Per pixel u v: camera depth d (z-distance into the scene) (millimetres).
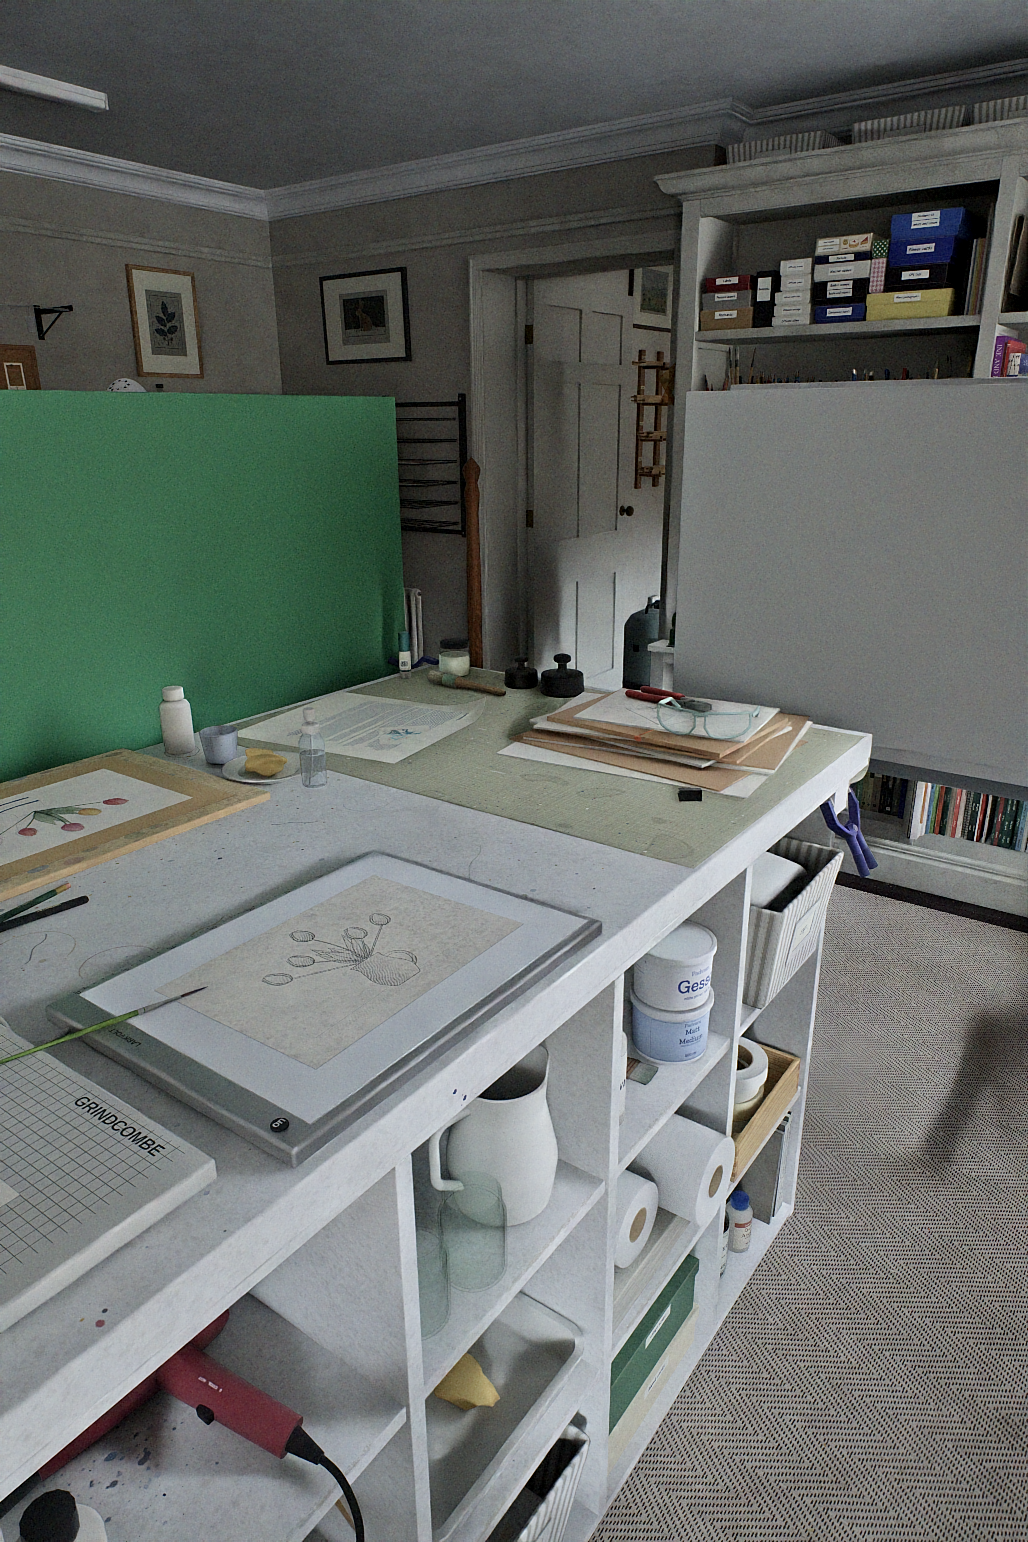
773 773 1497
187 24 2515
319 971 944
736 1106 1646
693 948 1335
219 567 1910
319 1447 845
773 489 1824
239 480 1909
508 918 1043
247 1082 787
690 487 1917
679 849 1253
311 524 2079
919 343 3139
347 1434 873
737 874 1307
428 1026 858
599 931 1037
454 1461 1151
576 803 1406
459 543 4369
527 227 3736
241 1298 1009
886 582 1752
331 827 1331
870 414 1690
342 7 2419
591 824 1332
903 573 1731
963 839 3098
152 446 1745
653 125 3304
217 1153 740
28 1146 717
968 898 3118
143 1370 623
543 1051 1125
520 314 4144
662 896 1132
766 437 1805
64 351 3863
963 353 3075
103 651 1742
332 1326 935
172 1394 874
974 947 2850
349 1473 844
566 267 3850
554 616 4763
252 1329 975
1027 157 2598
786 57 2779
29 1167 696
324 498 2095
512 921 1035
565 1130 1178
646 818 1351
